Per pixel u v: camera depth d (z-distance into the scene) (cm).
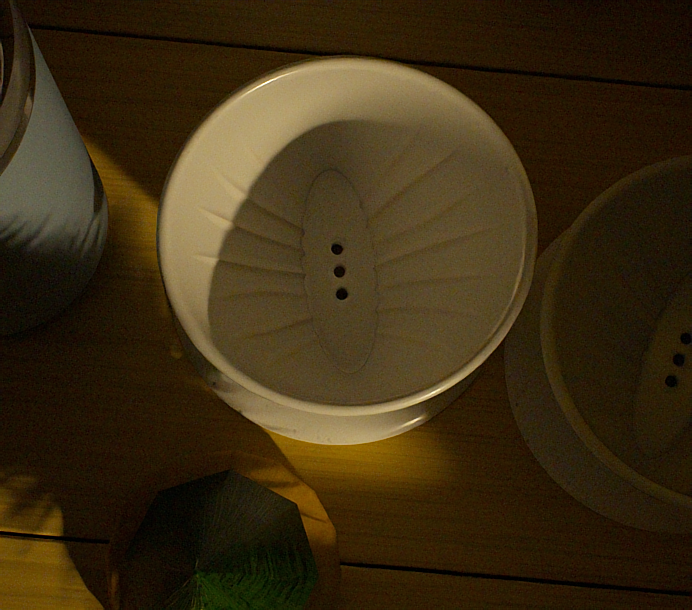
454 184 59.2
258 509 52.0
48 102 46.7
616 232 58.3
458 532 63.0
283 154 61.0
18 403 63.1
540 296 63.9
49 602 62.1
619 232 58.4
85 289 62.1
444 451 63.4
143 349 63.6
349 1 65.8
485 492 63.2
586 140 65.3
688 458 61.2
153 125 64.8
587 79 66.1
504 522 63.1
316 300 63.2
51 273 56.1
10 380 63.2
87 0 65.4
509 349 63.8
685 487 58.5
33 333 63.5
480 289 58.0
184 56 65.3
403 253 61.7
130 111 64.9
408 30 65.7
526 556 63.0
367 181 62.7
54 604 62.1
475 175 58.3
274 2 65.7
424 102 58.0
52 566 62.3
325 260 63.4
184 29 65.4
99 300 63.8
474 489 63.2
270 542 49.3
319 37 65.6
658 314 63.1
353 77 57.7
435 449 63.4
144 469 62.9
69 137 51.3
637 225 58.9
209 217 58.2
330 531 61.4
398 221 61.9
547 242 64.7
